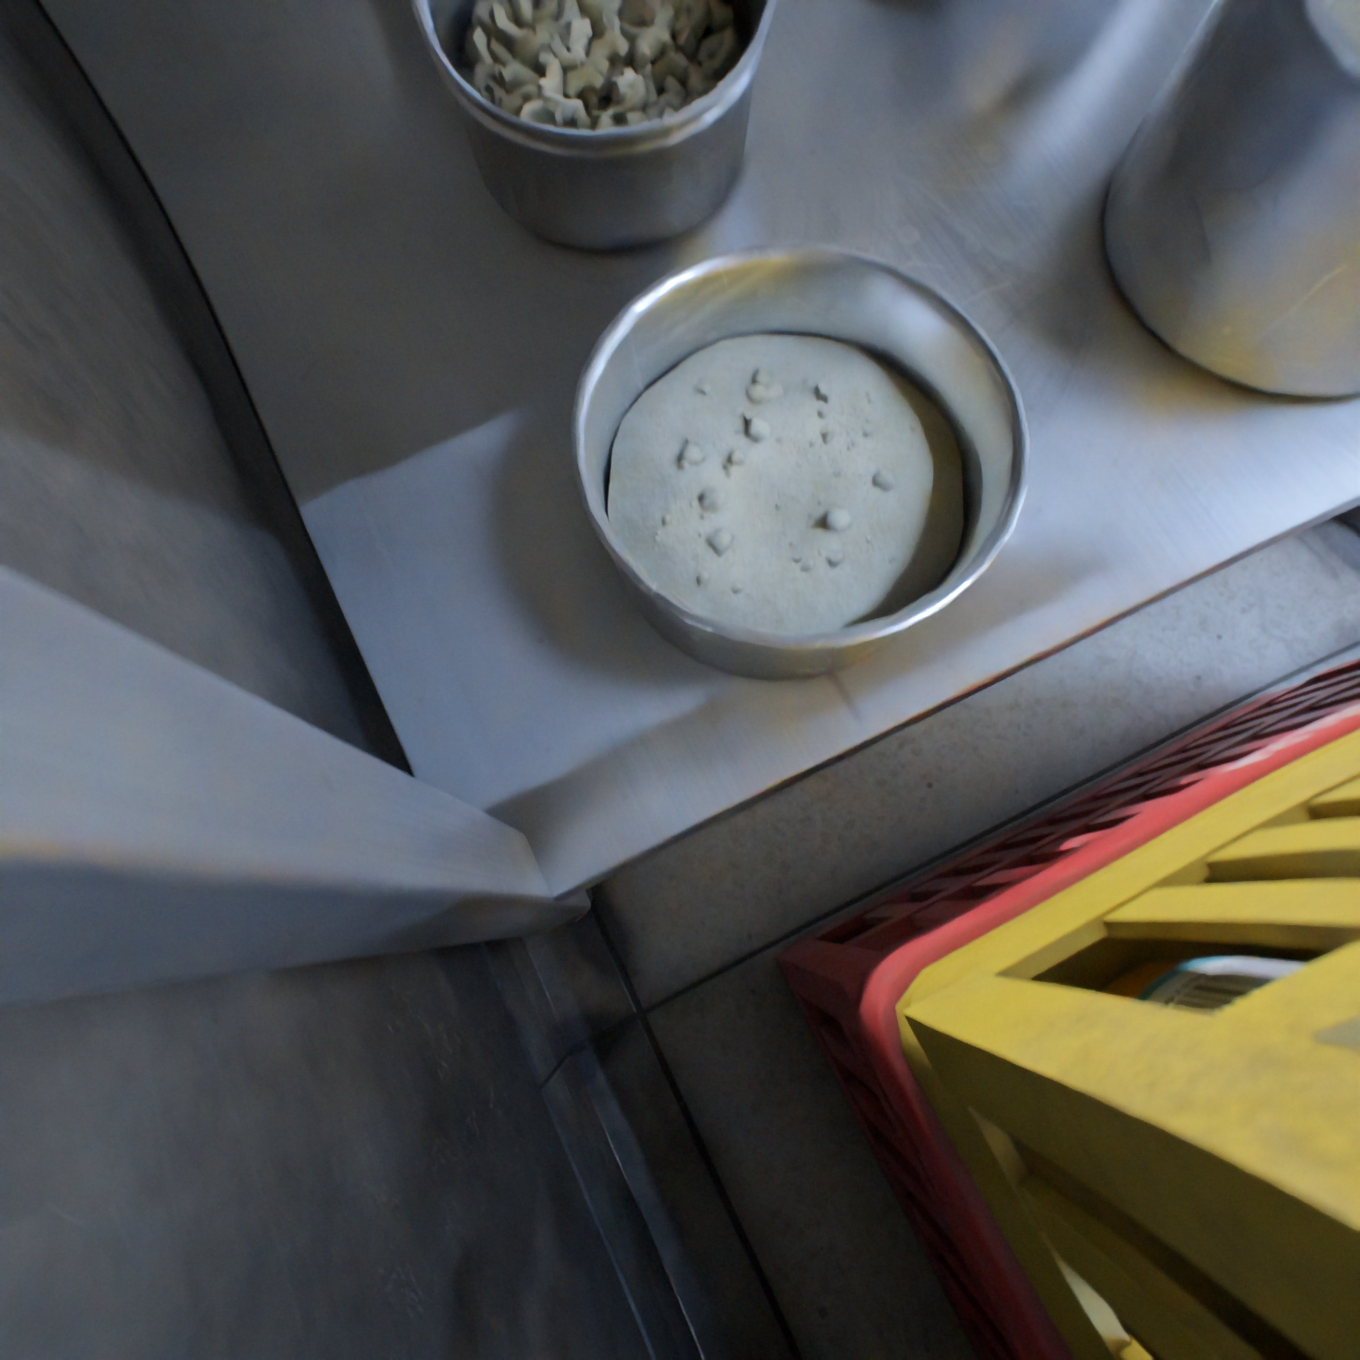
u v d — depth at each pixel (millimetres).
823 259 310
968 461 323
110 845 74
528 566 361
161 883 83
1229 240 332
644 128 331
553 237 396
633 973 496
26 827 65
